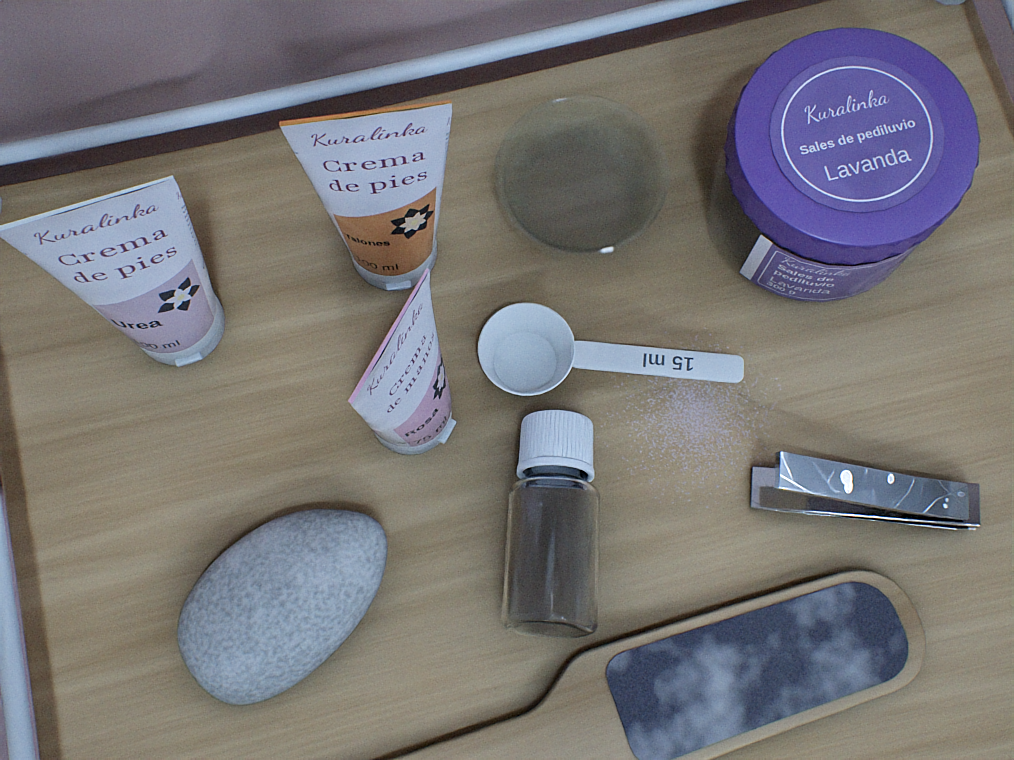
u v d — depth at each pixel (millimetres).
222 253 510
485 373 476
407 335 402
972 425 493
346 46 516
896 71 458
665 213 517
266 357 498
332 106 559
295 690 462
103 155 552
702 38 539
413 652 466
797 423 492
